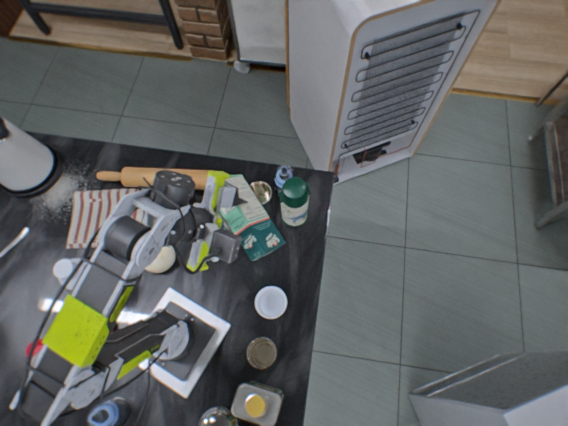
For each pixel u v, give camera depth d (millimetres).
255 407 745
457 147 2208
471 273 1931
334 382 1742
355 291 1897
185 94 2350
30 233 1093
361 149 1931
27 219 1109
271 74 2408
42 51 2481
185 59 2451
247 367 959
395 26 1231
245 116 2289
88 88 2368
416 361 1775
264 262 1061
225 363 963
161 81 2388
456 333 1822
